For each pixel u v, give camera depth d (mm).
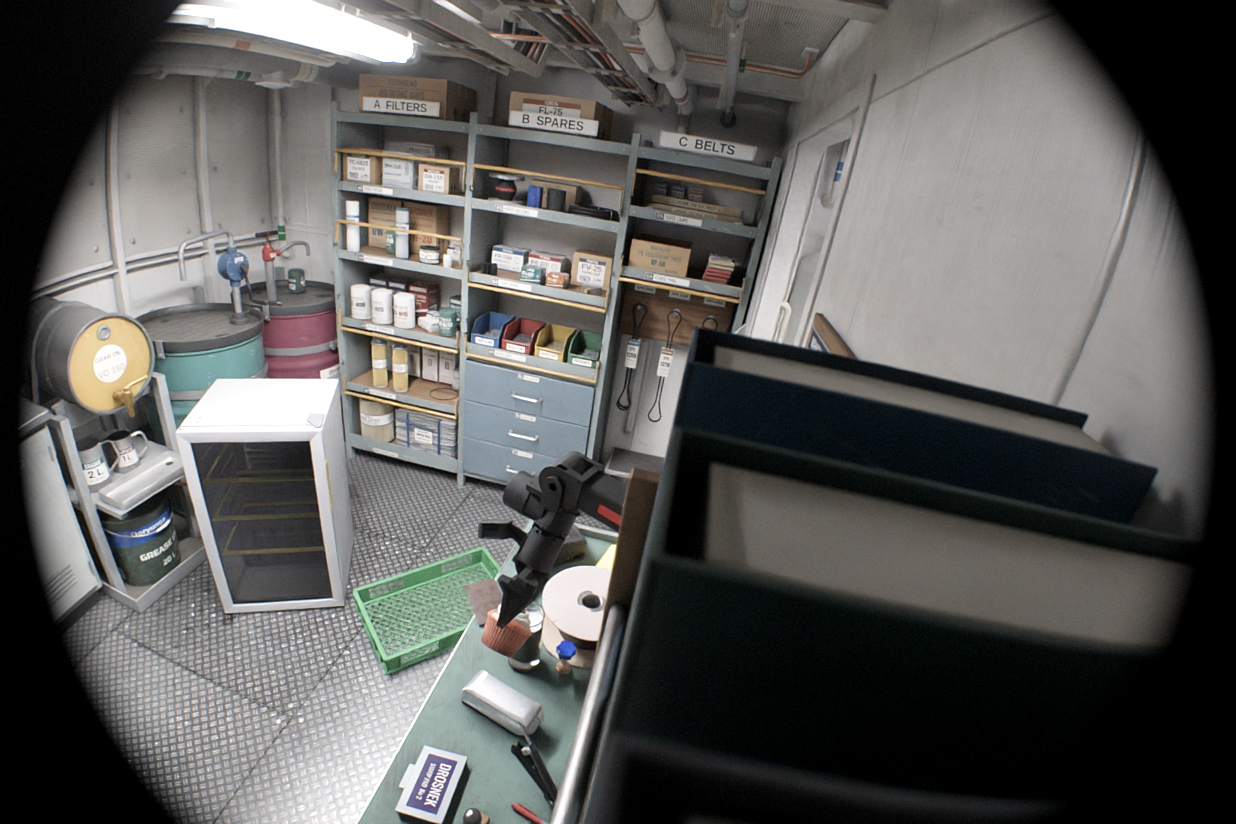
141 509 1883
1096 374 265
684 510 171
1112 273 260
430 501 2861
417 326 2788
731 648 110
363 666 1886
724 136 2420
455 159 2689
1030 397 325
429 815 700
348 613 2093
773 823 69
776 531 131
